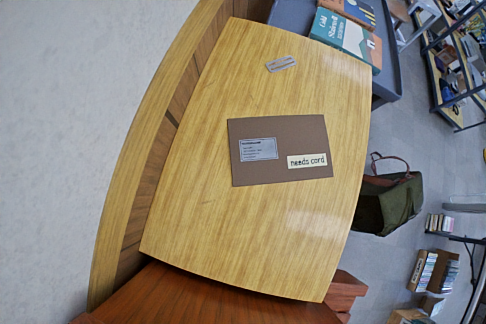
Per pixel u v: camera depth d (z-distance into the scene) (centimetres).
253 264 27.6
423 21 128.5
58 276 10.9
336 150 29.8
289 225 28.3
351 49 40.2
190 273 30.5
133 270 27.5
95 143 13.4
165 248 28.0
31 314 7.2
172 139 29.9
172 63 20.2
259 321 21.3
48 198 9.6
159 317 16.8
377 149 126.0
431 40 122.6
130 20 11.4
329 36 40.7
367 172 123.8
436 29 122.4
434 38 119.9
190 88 29.7
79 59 8.9
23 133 6.7
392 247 115.5
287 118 30.2
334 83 31.5
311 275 27.2
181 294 23.1
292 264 27.5
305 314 24.9
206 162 29.7
